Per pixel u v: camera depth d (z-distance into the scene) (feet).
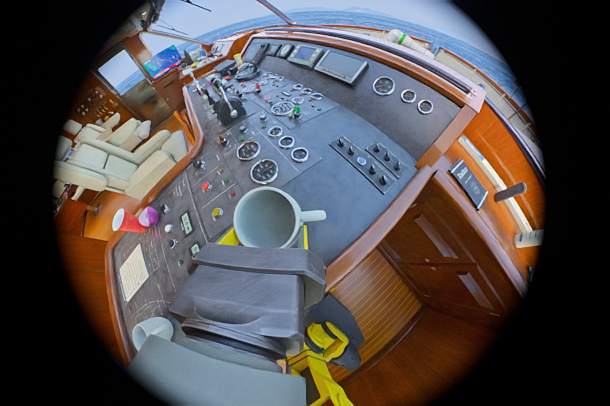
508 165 1.010
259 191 0.553
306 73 2.047
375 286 3.247
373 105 1.537
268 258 0.311
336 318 2.603
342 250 1.046
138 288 0.929
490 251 0.827
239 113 1.773
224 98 1.436
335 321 2.574
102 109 4.156
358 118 1.649
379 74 1.407
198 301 0.193
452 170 1.275
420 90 1.163
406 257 2.595
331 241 1.082
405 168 1.284
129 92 5.009
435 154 1.146
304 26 2.601
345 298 3.212
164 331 0.676
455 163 1.311
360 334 2.369
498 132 1.030
